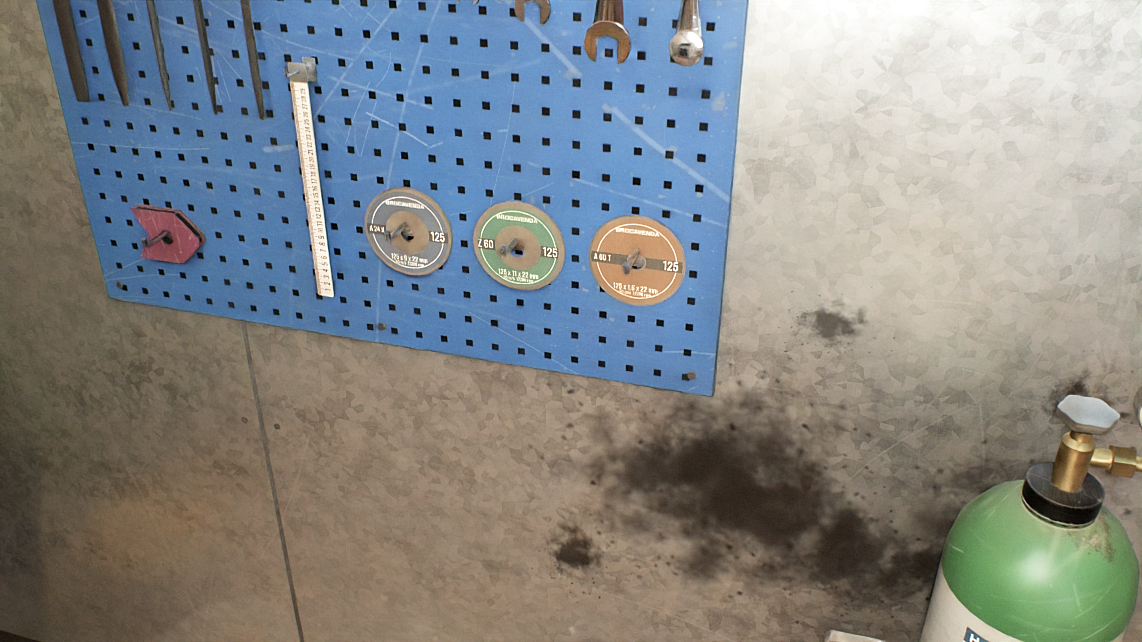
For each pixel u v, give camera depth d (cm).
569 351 134.3
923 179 111.5
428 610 170.2
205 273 146.2
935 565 135.8
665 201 119.9
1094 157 105.1
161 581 188.4
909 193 112.7
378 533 164.5
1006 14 101.0
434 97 122.1
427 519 159.6
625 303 128.3
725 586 148.5
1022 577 102.6
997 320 116.8
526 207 125.0
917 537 134.6
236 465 166.6
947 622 111.8
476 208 127.9
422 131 124.8
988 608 105.2
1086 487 104.1
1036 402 120.3
